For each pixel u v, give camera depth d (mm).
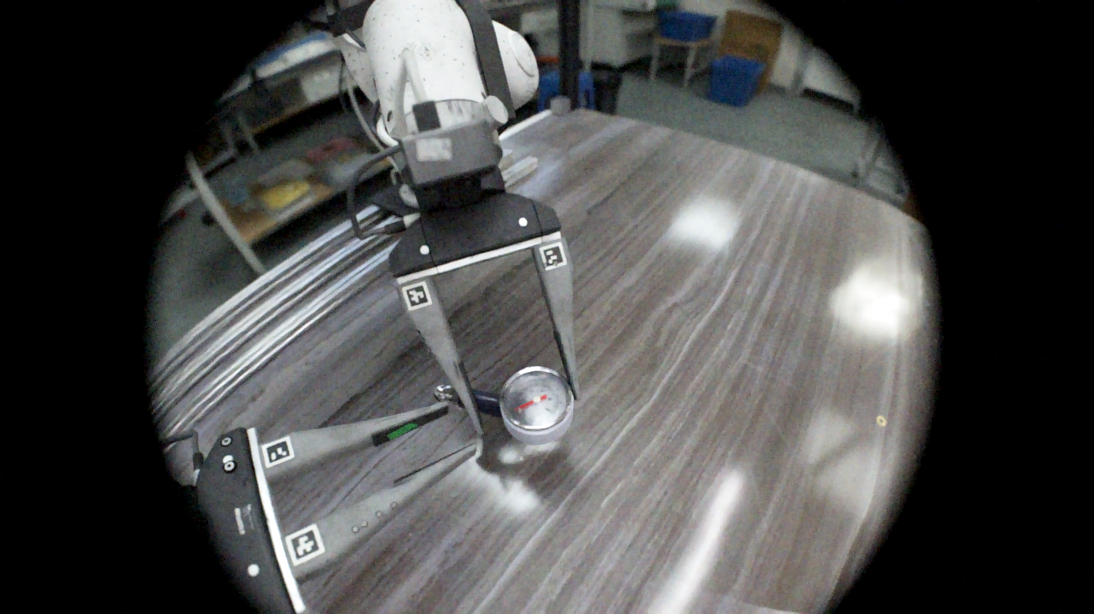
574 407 366
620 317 441
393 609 258
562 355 261
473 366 404
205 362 402
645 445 338
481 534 295
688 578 265
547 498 312
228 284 1635
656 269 493
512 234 240
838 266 487
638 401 368
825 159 2235
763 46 2777
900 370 370
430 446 346
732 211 579
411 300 238
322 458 203
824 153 2299
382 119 239
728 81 2734
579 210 593
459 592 266
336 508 309
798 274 478
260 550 148
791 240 527
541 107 2078
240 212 1705
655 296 461
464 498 314
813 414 346
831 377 372
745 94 2727
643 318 438
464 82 212
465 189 207
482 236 237
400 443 349
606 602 258
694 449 333
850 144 2450
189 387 394
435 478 210
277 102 2700
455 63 208
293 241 1826
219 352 415
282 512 306
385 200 596
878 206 596
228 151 2628
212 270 1725
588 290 473
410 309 239
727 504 299
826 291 456
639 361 399
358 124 2931
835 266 488
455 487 320
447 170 158
